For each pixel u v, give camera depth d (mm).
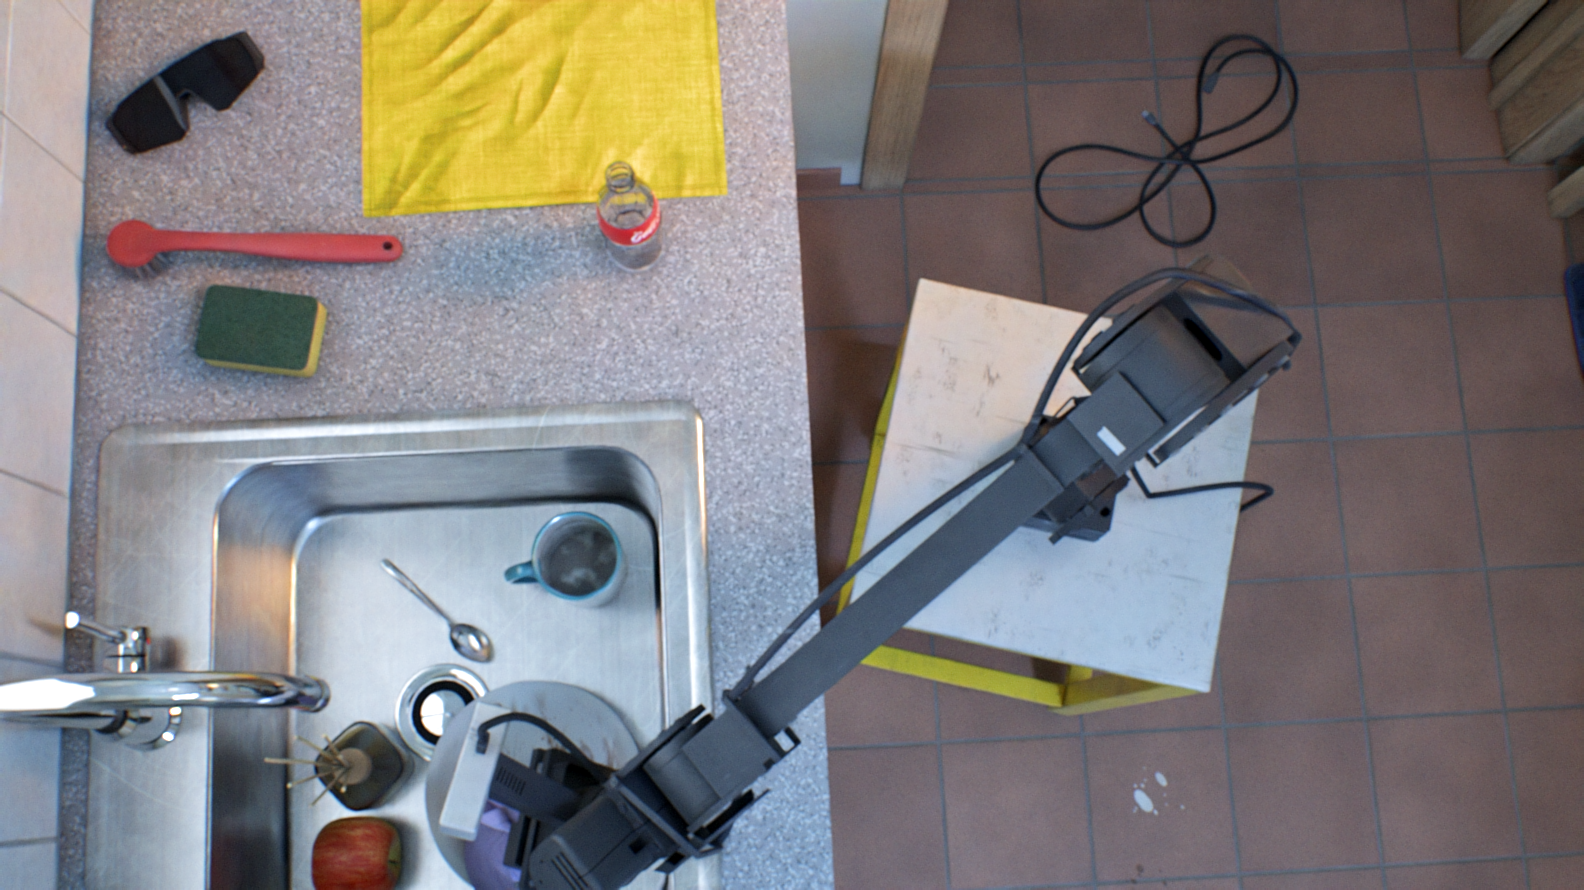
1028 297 2310
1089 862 2145
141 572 1307
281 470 1350
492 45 1409
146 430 1330
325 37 1410
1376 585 2230
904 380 1530
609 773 1204
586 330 1358
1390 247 2335
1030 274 2318
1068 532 1336
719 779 1022
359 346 1352
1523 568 2240
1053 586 1490
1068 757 2174
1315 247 2333
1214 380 942
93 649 1292
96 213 1373
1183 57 2394
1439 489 2261
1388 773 2176
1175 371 938
